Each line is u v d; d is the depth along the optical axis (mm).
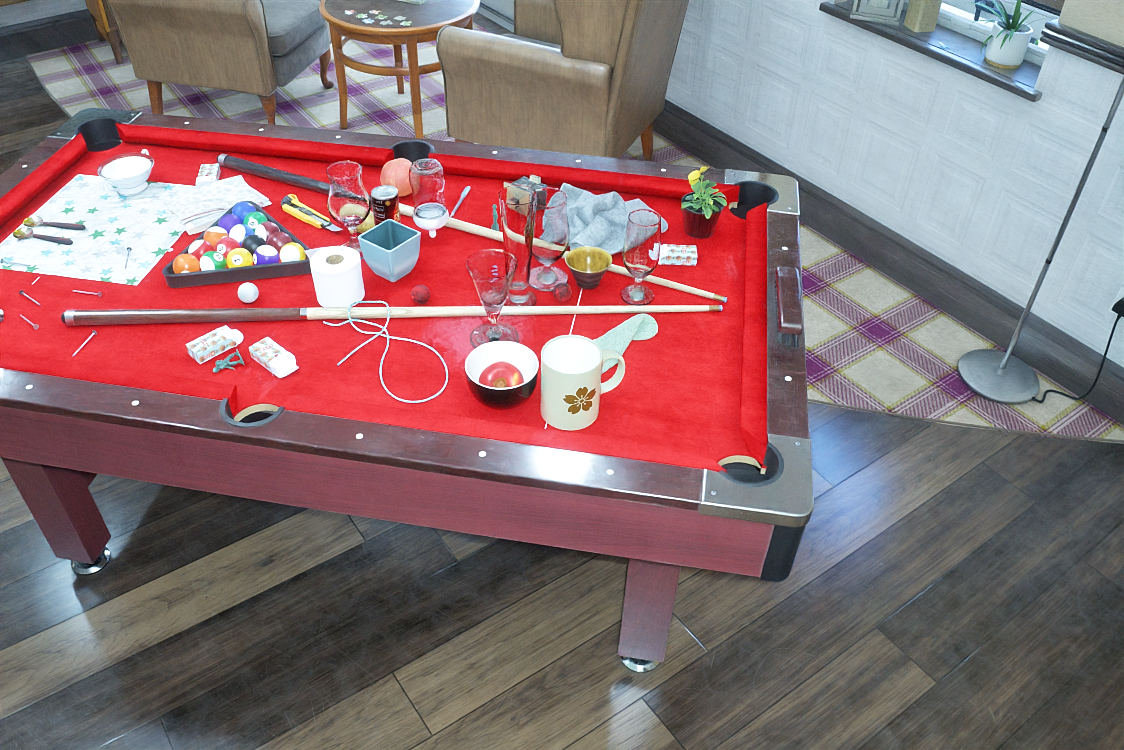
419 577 2164
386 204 1779
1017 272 2745
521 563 2203
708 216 1852
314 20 3781
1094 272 2536
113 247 1837
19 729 1838
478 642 2036
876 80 2910
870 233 3146
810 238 3312
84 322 1633
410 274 1789
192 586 2123
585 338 1463
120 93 4105
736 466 1514
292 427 1412
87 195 1987
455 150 2097
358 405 1452
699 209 1887
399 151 2121
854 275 3143
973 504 2376
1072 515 2353
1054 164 2517
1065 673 2001
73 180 2037
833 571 2205
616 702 1934
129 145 2167
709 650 2034
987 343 2879
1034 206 2616
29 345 1601
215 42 3515
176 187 2020
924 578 2194
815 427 2581
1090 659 2028
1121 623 2102
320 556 2201
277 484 1468
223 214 1885
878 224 3117
